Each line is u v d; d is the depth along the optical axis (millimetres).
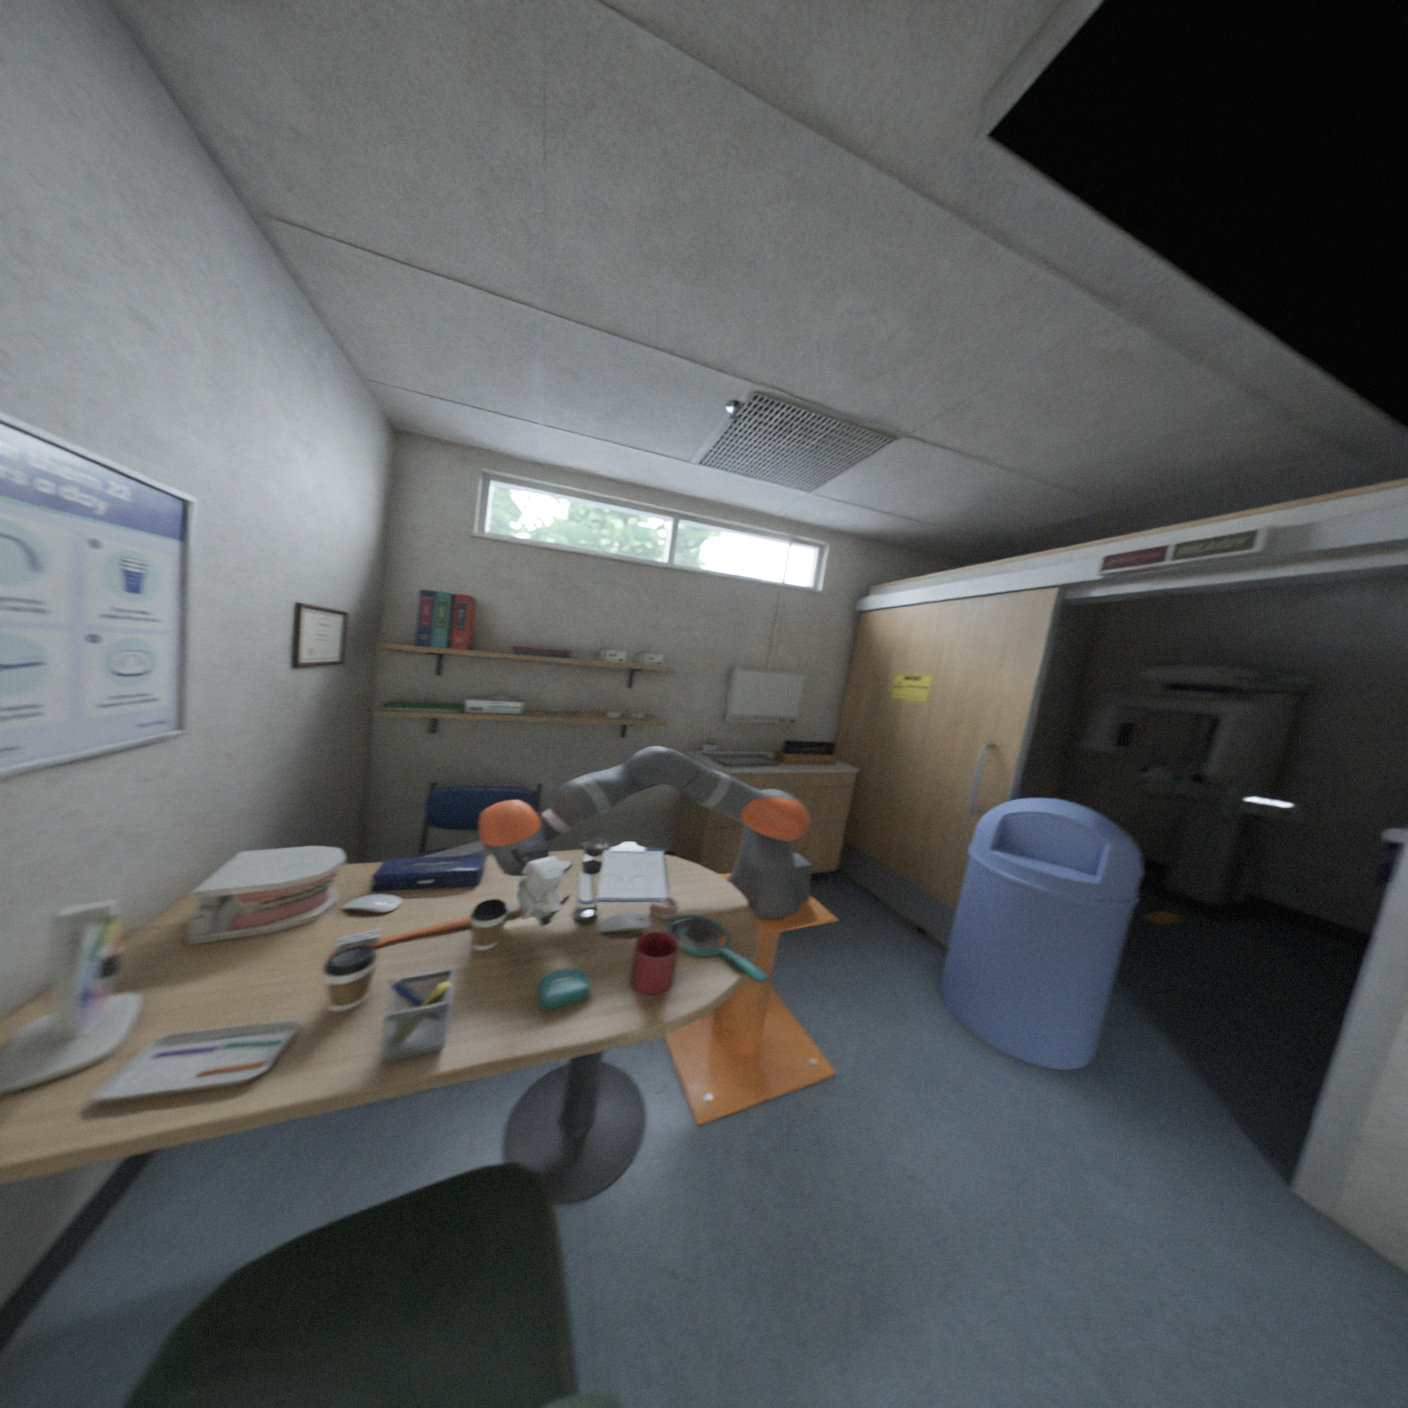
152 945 815
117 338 698
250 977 760
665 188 818
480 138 763
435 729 2062
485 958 856
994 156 725
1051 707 3545
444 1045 663
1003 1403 728
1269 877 2622
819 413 1468
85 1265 793
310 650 1375
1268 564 1241
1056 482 1810
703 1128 1120
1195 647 3027
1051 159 678
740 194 817
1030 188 767
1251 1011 1739
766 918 1245
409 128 757
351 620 1652
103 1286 771
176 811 926
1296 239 761
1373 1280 931
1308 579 1217
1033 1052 1399
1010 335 1086
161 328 770
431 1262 568
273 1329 503
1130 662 3352
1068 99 608
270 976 766
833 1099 1227
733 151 750
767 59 634
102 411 688
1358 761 2383
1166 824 3067
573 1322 776
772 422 1541
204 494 904
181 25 651
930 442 1594
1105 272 905
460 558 2006
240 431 983
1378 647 2363
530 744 2229
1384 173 660
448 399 1585
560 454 1945
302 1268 553
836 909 2235
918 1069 1346
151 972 752
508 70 670
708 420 1576
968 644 2025
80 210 628
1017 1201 1019
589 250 956
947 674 2112
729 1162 1048
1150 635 3259
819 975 1731
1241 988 1878
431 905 1013
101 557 707
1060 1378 760
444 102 717
